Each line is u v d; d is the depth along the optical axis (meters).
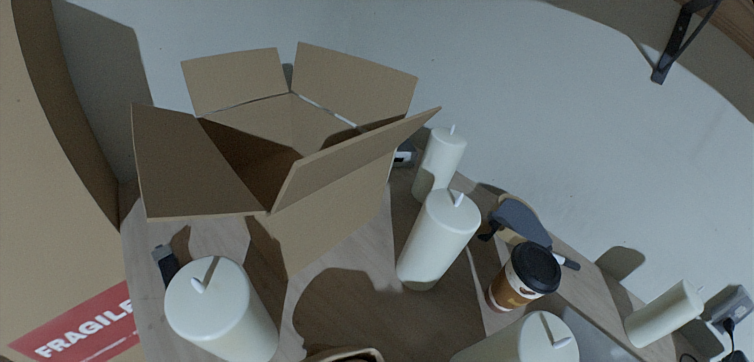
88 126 0.309
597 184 0.380
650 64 0.231
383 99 0.347
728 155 0.151
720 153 0.164
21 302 0.166
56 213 0.211
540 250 0.282
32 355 0.179
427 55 0.561
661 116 0.245
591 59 0.310
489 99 0.497
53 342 0.231
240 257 0.339
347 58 0.368
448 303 0.329
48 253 0.210
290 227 0.265
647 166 0.290
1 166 0.119
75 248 0.253
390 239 0.415
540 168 0.467
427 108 0.629
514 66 0.425
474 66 0.489
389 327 0.293
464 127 0.573
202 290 0.147
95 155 0.316
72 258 0.252
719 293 0.173
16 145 0.133
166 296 0.142
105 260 0.310
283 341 0.258
